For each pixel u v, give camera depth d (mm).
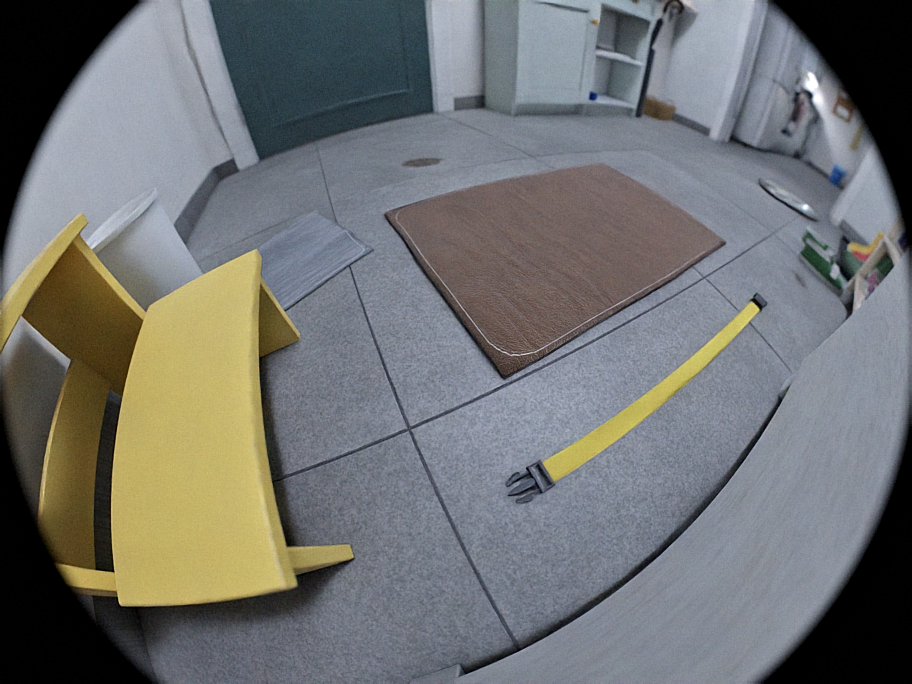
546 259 470
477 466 290
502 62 965
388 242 526
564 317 390
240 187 838
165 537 113
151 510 122
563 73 994
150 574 93
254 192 777
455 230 525
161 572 97
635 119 1324
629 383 336
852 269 457
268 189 772
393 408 333
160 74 448
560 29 811
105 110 253
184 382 187
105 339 216
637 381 336
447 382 351
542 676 101
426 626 193
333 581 217
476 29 923
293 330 379
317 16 657
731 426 283
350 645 177
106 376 242
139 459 143
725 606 71
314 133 1046
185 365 197
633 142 967
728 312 399
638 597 137
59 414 144
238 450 156
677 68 1246
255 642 162
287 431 315
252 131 899
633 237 512
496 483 278
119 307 209
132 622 118
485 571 226
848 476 60
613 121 1203
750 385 313
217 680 118
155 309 247
